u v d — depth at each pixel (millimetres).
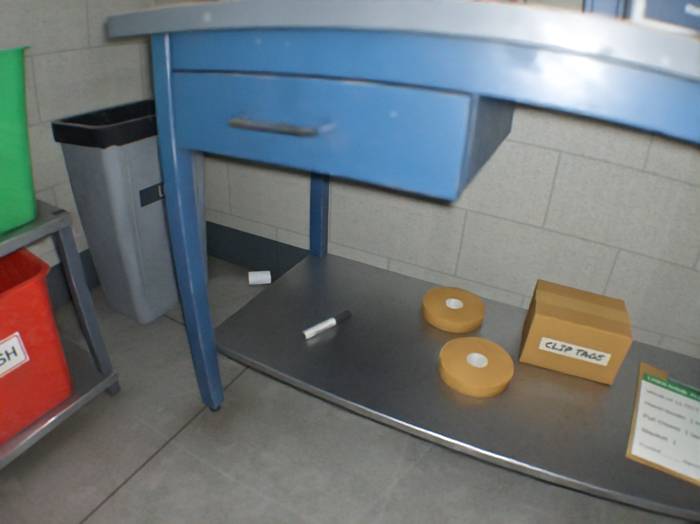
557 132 925
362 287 1142
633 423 723
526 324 943
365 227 1280
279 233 1445
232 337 931
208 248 1649
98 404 956
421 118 475
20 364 731
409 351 922
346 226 1310
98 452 833
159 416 950
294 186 1337
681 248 880
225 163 1429
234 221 1521
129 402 977
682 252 882
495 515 766
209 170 1478
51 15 983
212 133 625
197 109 619
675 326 954
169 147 674
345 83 498
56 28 1013
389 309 1058
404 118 484
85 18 1085
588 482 618
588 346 813
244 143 605
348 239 1326
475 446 698
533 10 327
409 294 1122
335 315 1026
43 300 752
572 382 838
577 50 324
